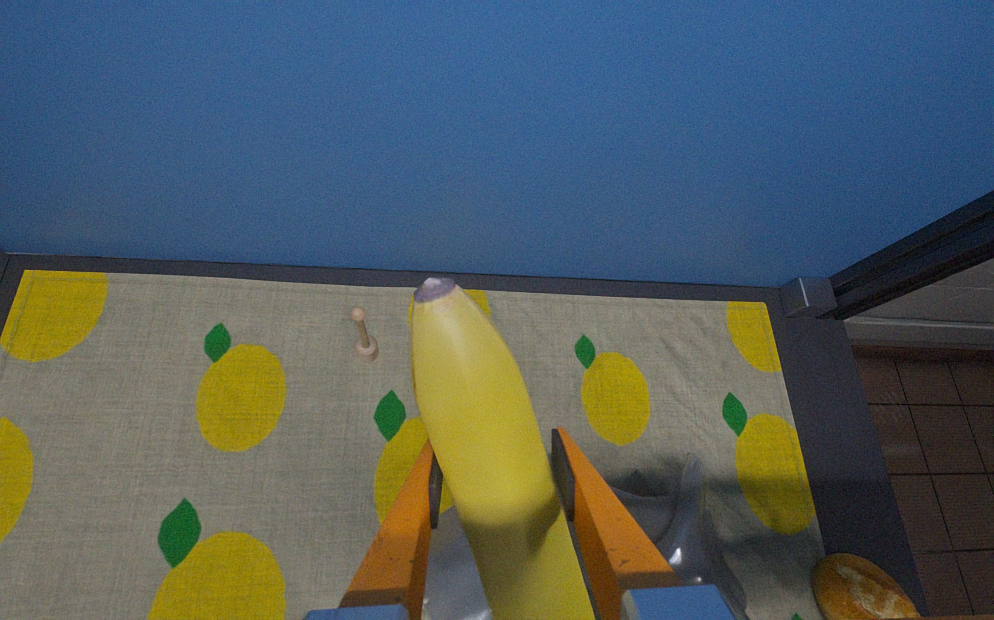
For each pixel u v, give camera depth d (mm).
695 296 560
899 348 1420
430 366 127
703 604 90
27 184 355
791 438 516
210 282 469
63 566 373
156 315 450
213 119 301
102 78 270
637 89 289
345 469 431
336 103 292
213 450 419
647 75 280
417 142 326
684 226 442
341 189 373
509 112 303
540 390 487
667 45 261
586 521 129
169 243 442
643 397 504
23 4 229
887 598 426
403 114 302
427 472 144
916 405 1479
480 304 509
